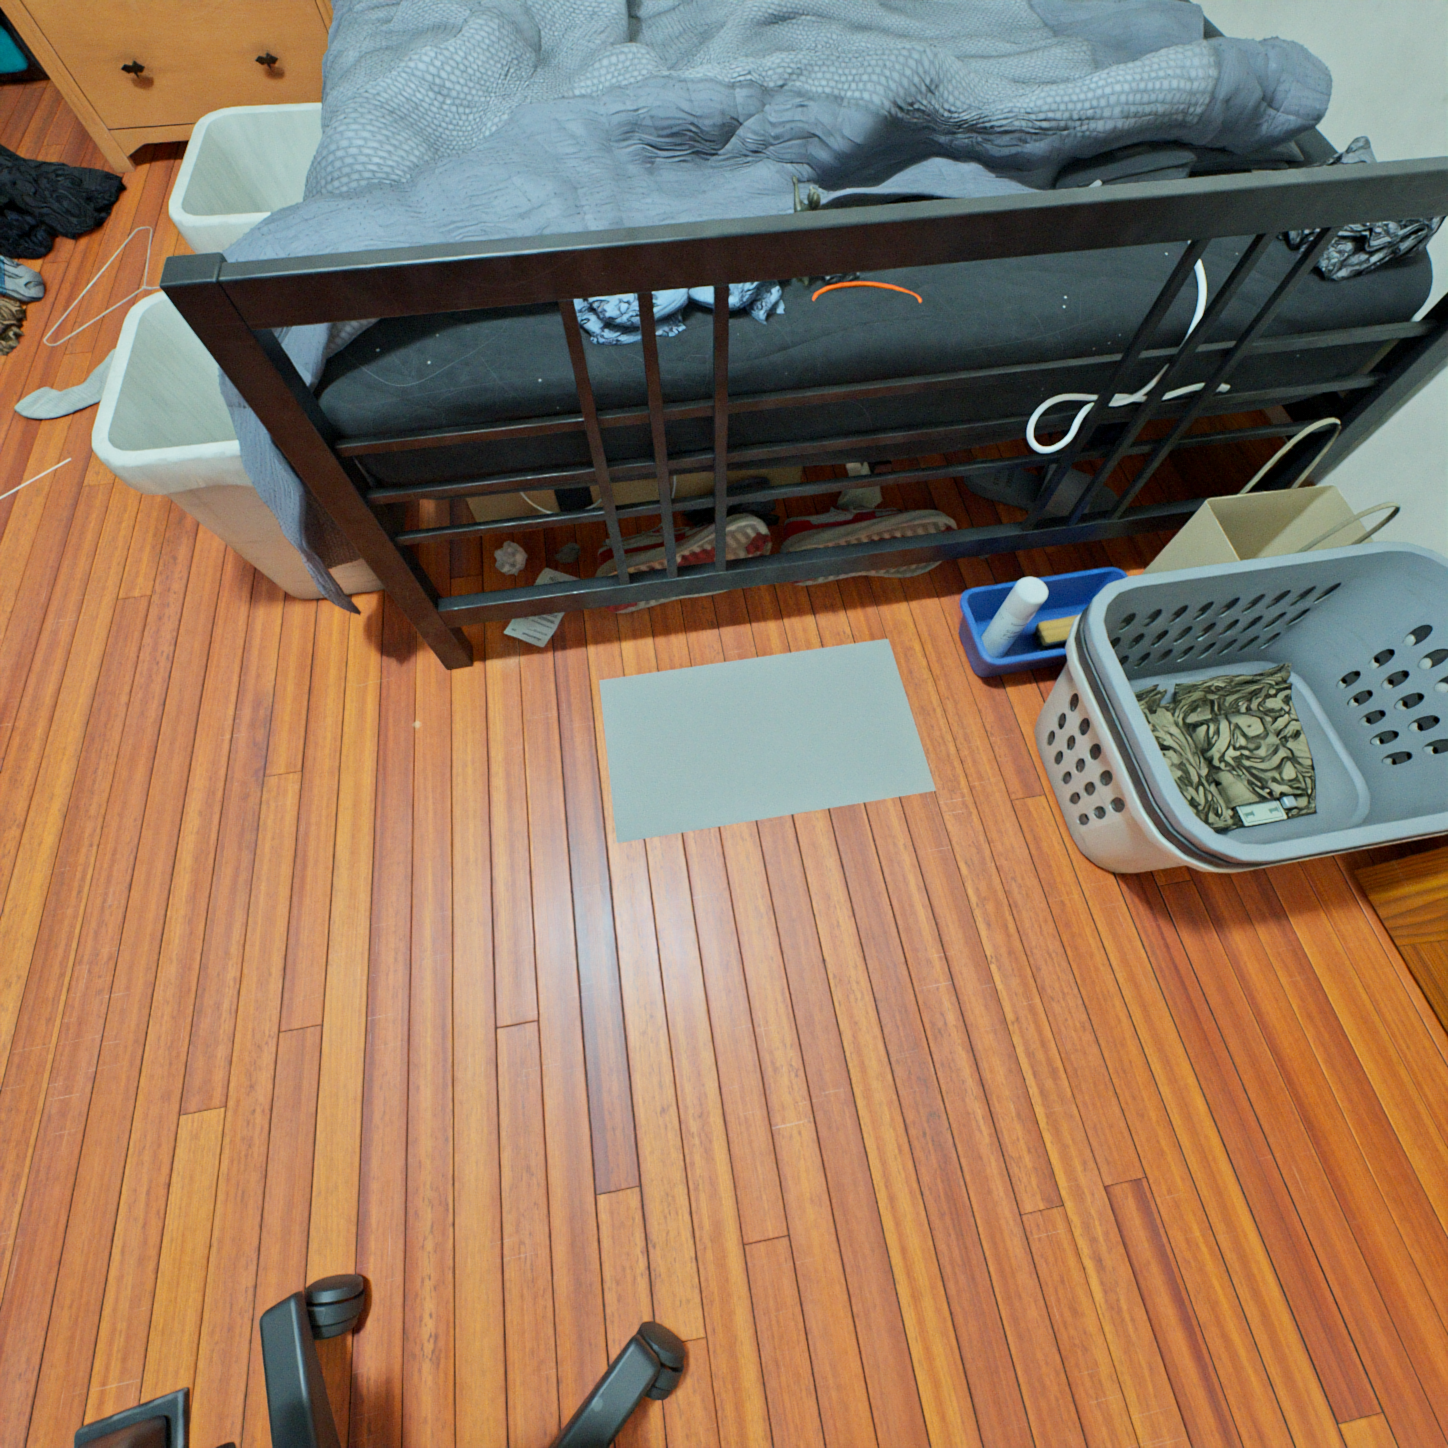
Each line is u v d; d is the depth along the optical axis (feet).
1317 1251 2.730
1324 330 2.814
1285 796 3.284
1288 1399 2.540
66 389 4.545
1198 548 3.366
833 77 2.467
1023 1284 2.670
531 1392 2.513
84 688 3.675
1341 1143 2.888
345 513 2.633
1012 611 3.441
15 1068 2.921
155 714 3.619
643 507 2.948
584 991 3.086
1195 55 2.511
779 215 1.996
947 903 3.277
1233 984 3.146
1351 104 3.184
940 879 3.325
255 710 3.638
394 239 2.235
